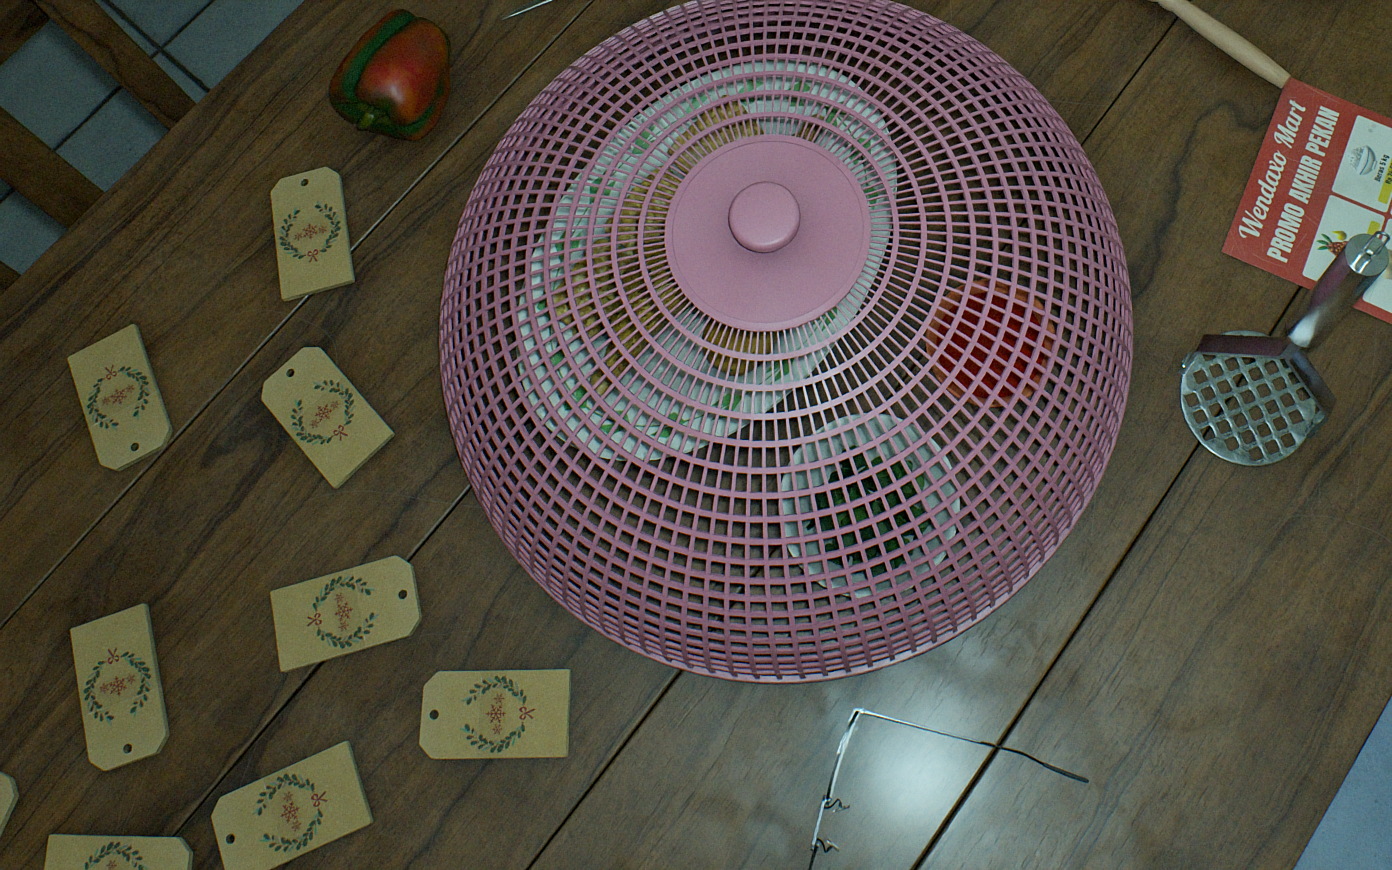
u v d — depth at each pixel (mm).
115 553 902
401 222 1015
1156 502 932
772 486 933
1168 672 882
